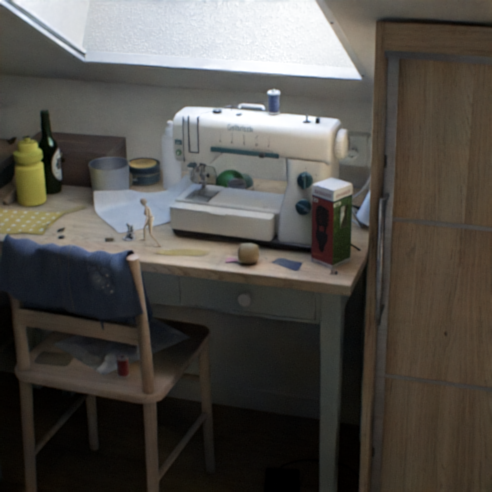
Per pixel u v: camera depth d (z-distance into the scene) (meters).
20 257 2.563
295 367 3.341
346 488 3.062
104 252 2.509
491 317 2.448
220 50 2.871
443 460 2.622
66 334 2.931
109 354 2.829
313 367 3.323
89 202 2.962
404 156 2.365
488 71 2.245
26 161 2.884
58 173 2.997
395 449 2.648
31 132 3.294
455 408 2.560
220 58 2.868
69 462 3.187
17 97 3.262
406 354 2.543
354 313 3.215
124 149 3.142
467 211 2.371
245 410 3.433
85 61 2.952
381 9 2.183
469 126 2.300
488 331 2.463
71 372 2.750
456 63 2.258
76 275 2.530
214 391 3.452
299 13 2.829
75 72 3.091
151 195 2.998
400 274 2.471
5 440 3.291
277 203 2.708
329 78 2.782
